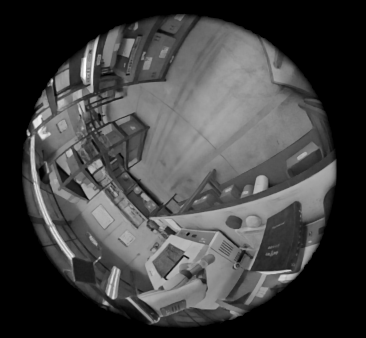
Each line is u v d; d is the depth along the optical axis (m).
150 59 0.654
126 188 4.146
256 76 0.517
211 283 0.387
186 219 0.817
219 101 0.915
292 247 0.104
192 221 0.767
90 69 0.355
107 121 2.919
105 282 1.298
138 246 3.348
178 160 1.904
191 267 0.128
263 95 0.598
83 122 1.880
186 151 1.656
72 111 2.637
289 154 0.593
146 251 3.370
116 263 2.627
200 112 1.128
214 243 0.521
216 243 0.525
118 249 2.963
